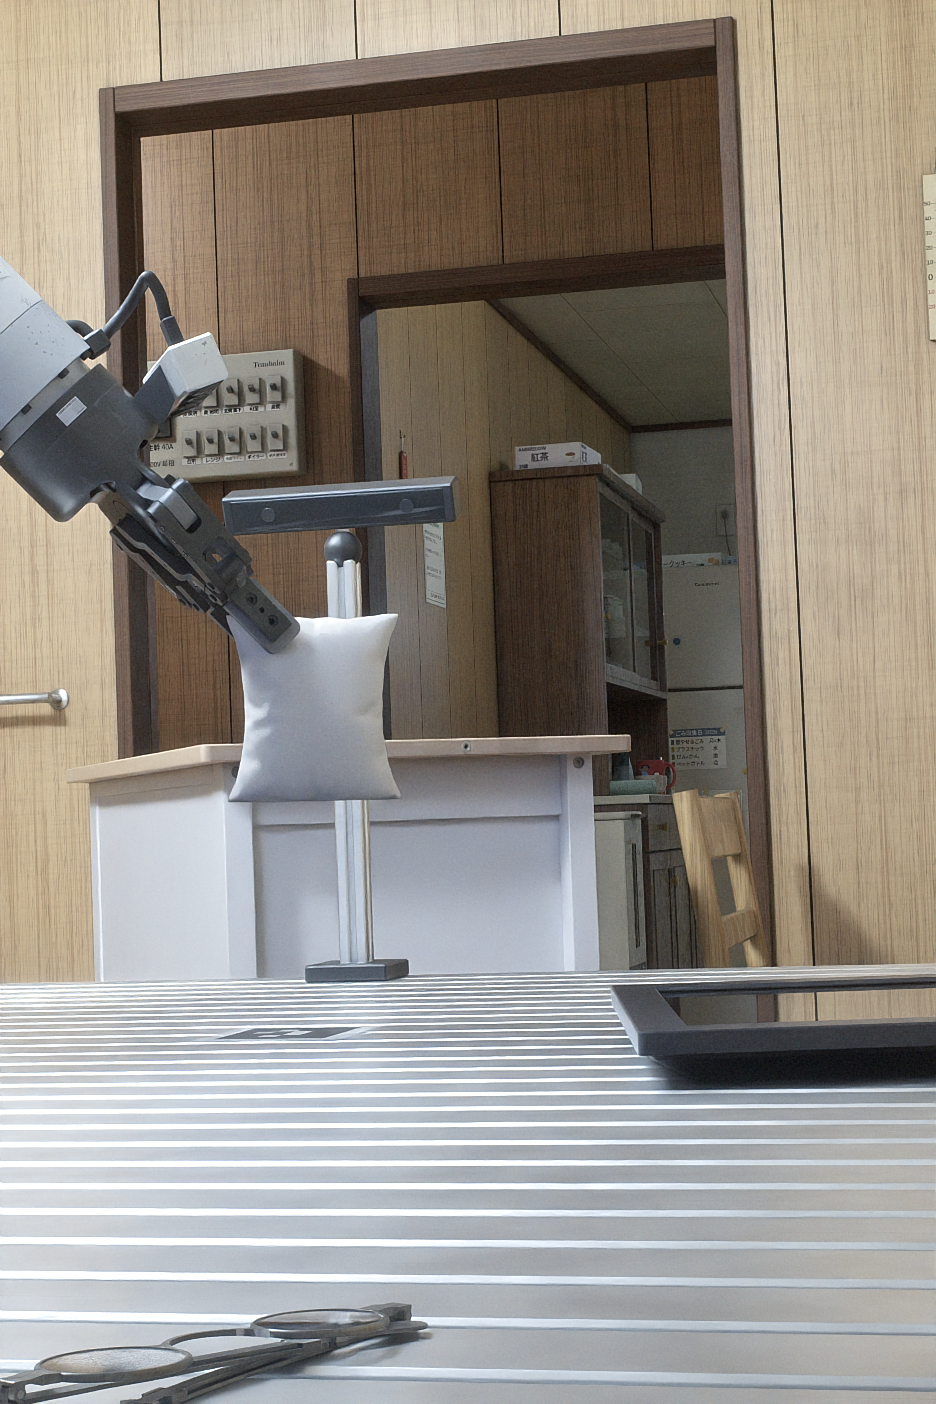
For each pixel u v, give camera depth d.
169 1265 0.585
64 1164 0.780
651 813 7.171
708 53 3.518
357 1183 0.709
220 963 2.400
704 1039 0.919
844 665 3.416
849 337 3.433
